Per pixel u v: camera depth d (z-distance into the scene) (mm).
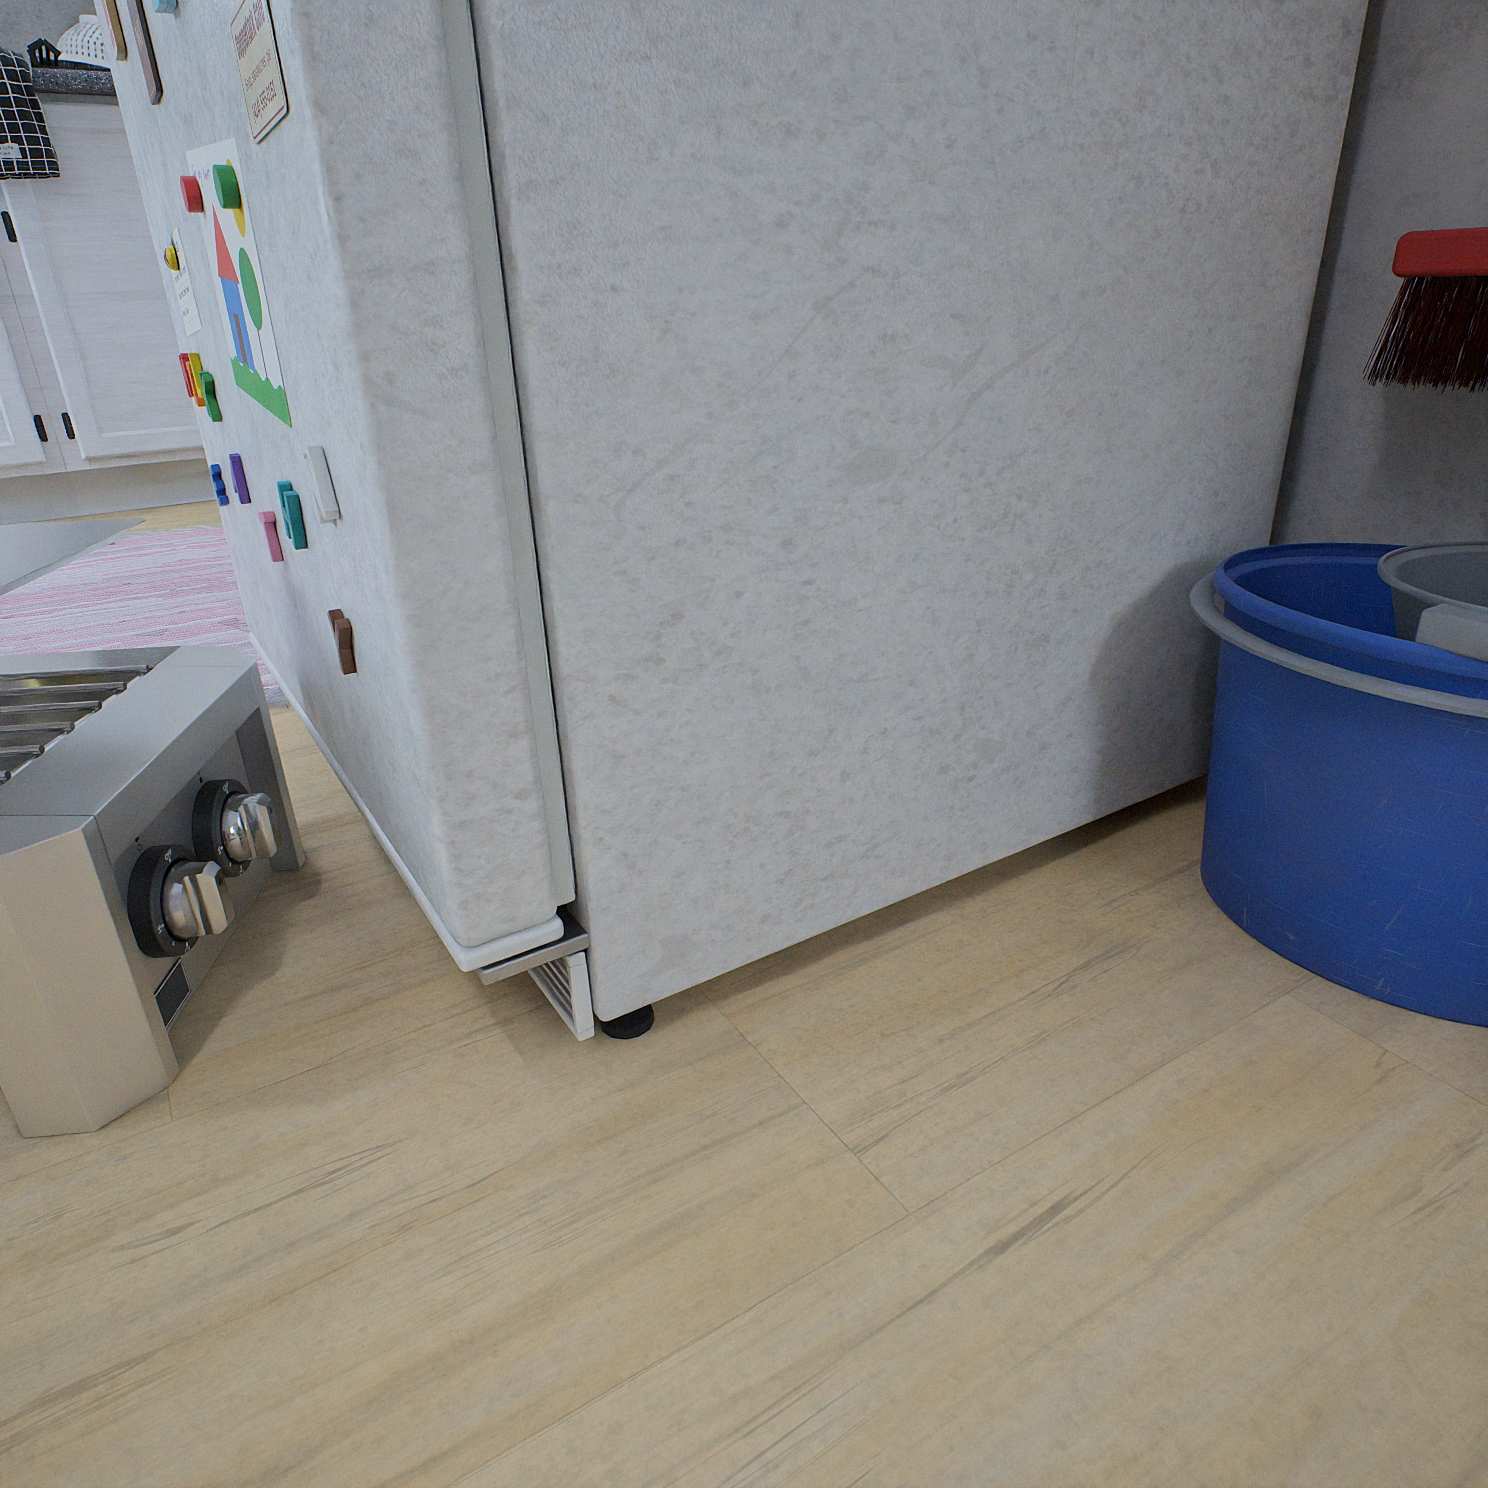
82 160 2203
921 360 616
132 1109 648
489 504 505
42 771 647
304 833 974
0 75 2042
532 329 487
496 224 480
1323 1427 447
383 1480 440
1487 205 752
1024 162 607
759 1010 715
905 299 595
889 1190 570
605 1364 484
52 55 2564
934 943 780
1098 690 820
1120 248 672
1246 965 742
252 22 443
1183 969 741
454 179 449
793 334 563
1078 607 772
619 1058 675
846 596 647
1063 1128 607
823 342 575
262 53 442
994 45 570
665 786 621
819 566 627
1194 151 678
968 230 602
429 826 564
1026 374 665
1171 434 762
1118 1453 440
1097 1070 650
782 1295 514
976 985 732
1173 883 844
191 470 2595
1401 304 740
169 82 677
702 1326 500
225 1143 619
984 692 748
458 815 553
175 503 2594
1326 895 702
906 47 541
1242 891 771
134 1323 512
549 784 593
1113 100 627
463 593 513
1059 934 785
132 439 2417
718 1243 543
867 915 817
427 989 749
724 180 513
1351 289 845
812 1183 577
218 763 817
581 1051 683
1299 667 648
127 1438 460
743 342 549
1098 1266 522
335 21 406
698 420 550
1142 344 713
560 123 463
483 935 588
